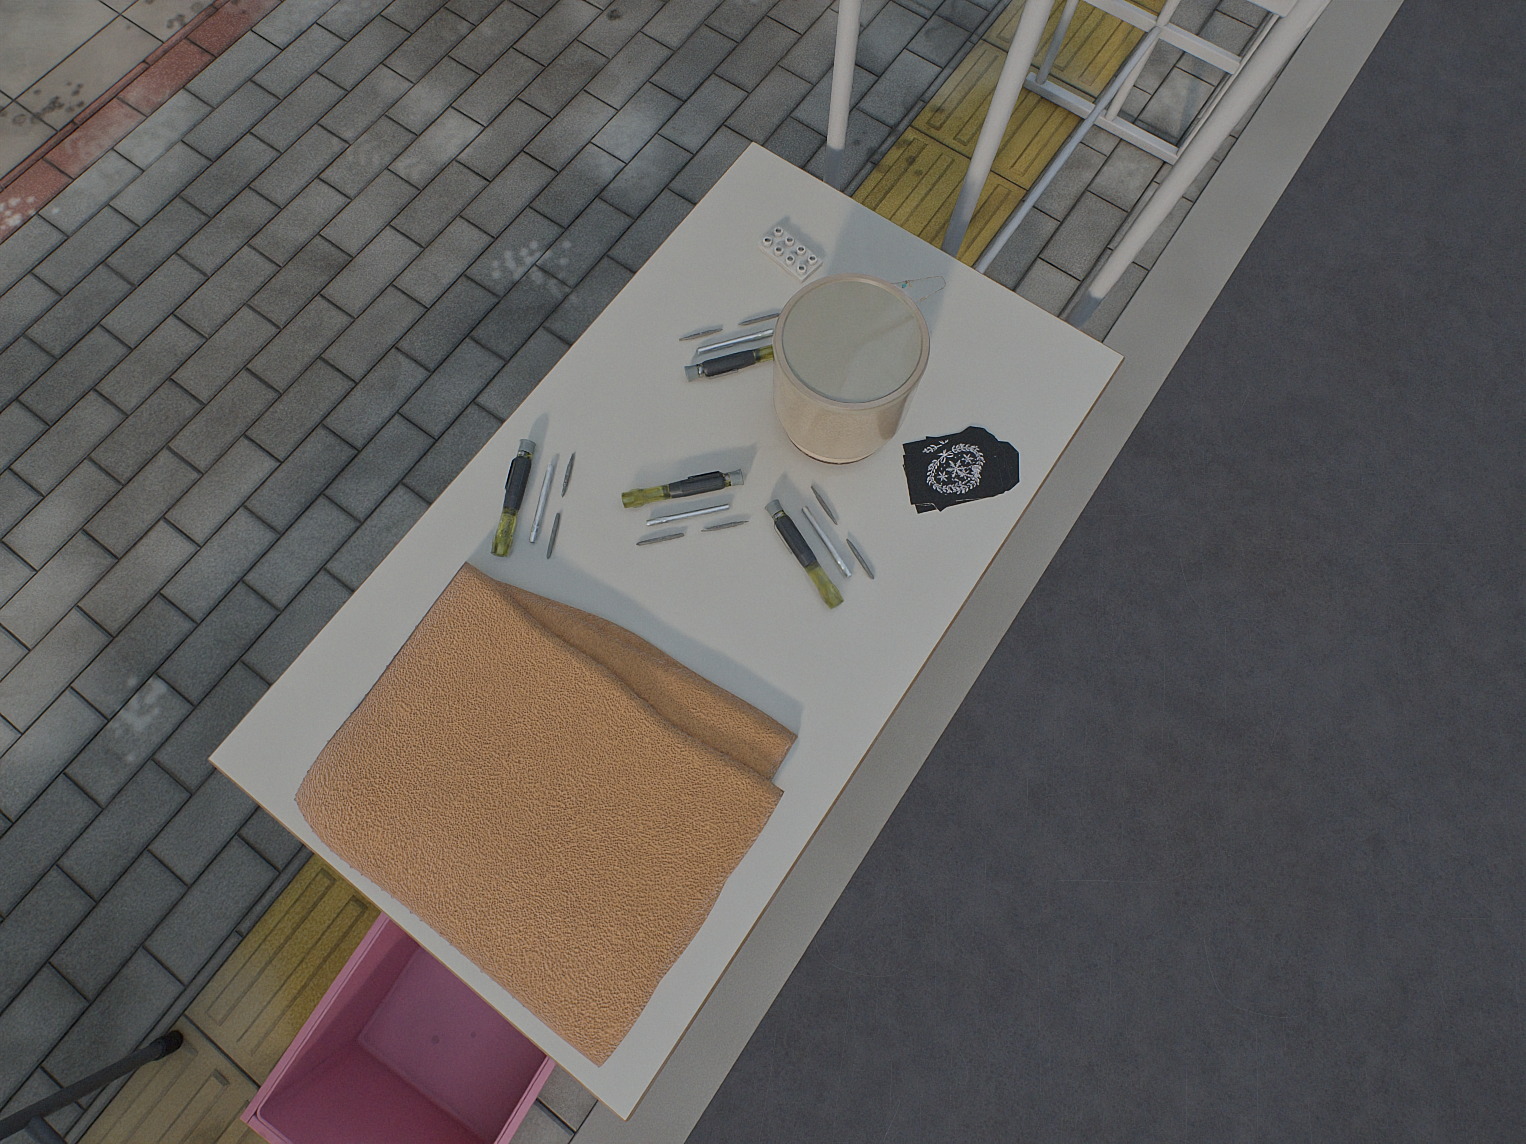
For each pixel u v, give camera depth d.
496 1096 0.968
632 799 0.521
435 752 0.530
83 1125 0.964
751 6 1.482
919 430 0.620
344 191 1.365
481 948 0.506
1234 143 1.388
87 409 1.243
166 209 1.354
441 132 1.399
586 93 1.424
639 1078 0.493
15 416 1.240
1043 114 1.411
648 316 0.651
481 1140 0.950
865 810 1.066
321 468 1.213
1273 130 1.393
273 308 1.296
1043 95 1.412
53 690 1.116
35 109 1.415
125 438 1.229
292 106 1.416
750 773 0.525
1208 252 1.320
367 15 1.477
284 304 1.298
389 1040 0.986
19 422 1.237
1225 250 1.321
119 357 1.271
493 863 0.511
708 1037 0.988
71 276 1.314
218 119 1.408
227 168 1.377
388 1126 0.884
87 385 1.256
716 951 0.514
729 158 1.380
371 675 0.566
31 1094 0.973
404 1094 0.946
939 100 1.421
